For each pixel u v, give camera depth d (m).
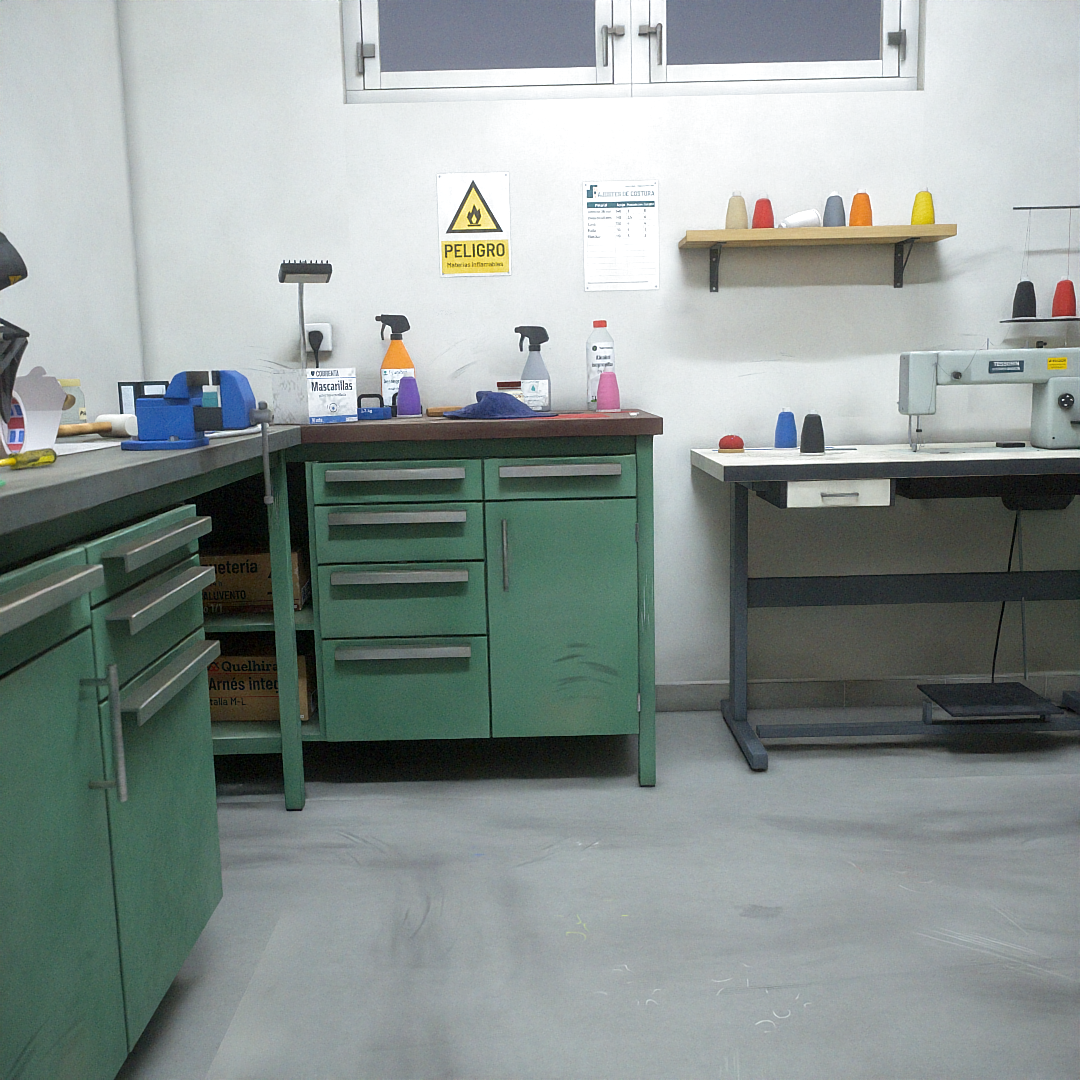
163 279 3.147
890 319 3.175
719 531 3.264
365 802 2.682
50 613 1.253
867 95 3.084
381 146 3.097
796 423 3.218
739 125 3.094
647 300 3.164
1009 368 2.854
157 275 3.146
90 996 1.339
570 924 2.066
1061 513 3.261
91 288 2.814
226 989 1.874
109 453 1.737
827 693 3.331
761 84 3.135
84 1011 1.321
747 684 3.326
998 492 2.860
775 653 3.319
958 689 2.999
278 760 2.992
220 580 2.783
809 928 2.030
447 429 2.568
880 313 3.173
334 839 2.472
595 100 3.082
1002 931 2.003
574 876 2.262
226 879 2.287
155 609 1.497
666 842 2.414
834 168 3.112
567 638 2.656
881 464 2.652
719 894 2.170
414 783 2.799
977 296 3.167
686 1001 1.806
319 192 3.114
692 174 3.113
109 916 1.404
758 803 2.618
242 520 3.217
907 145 3.104
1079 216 3.136
